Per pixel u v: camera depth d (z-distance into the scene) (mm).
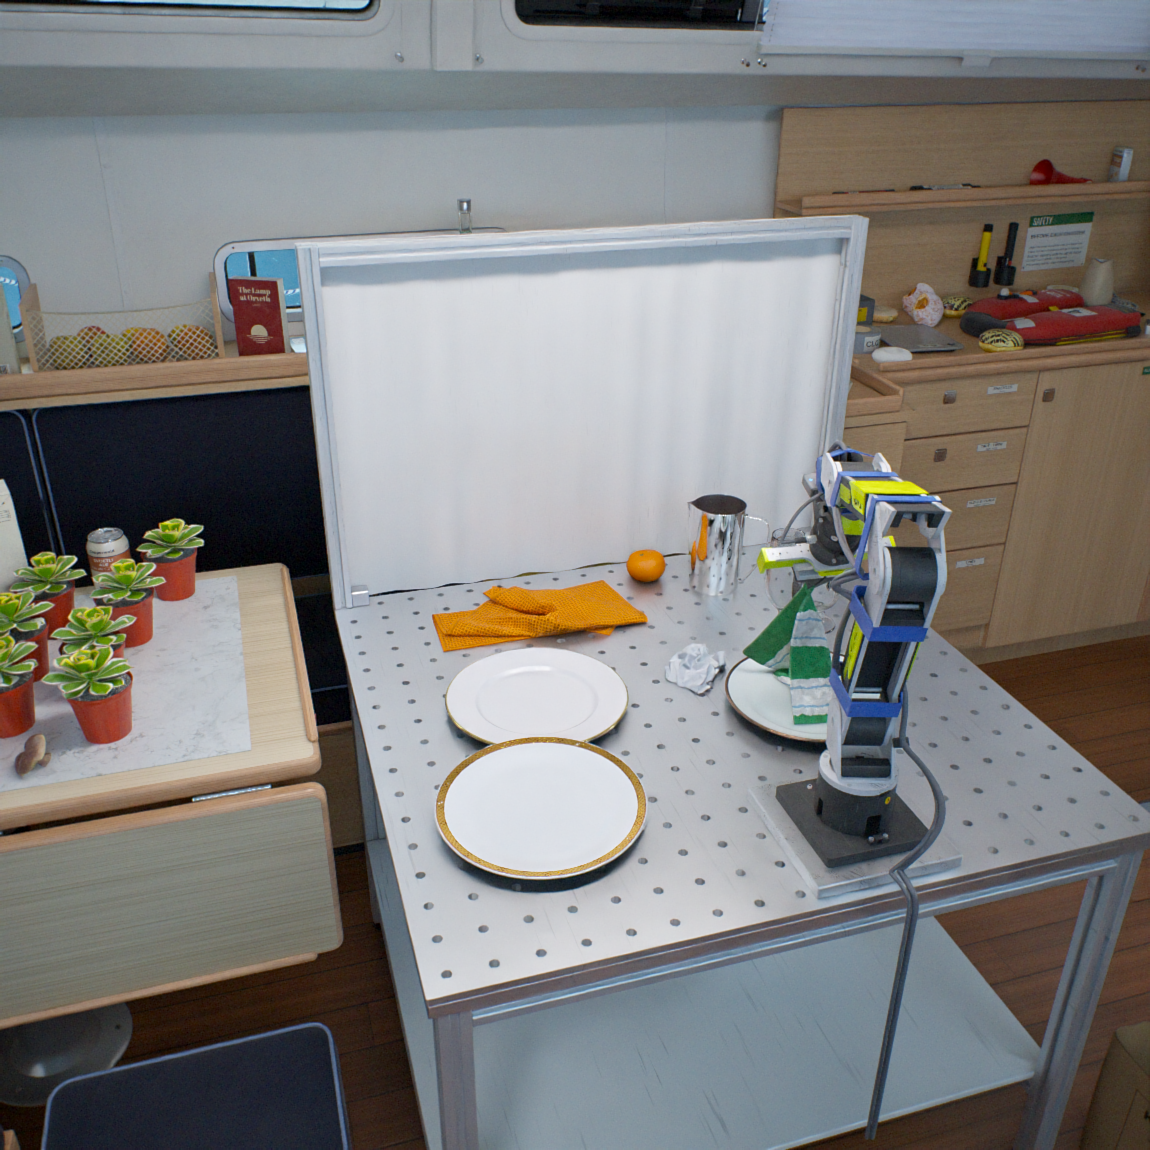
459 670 1733
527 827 1389
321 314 1679
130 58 1909
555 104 2450
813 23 2280
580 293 1819
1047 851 1369
